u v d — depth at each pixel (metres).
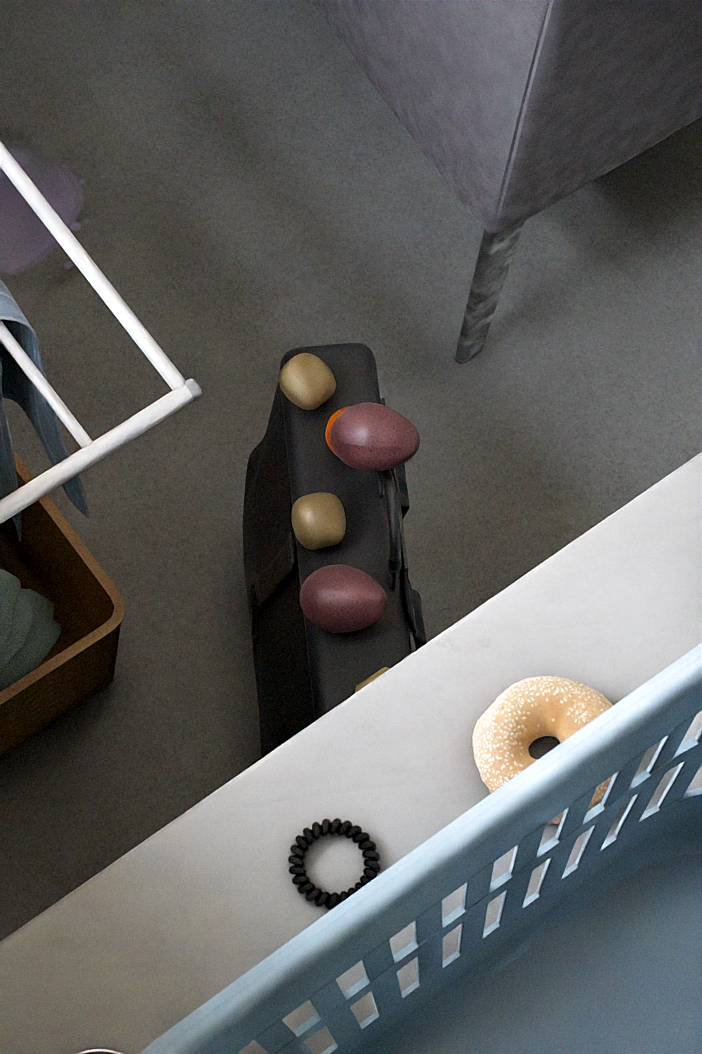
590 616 1.073
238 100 2.246
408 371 2.137
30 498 1.270
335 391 1.668
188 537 2.063
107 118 2.233
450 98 1.746
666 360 2.150
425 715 1.050
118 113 2.235
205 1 2.289
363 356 1.680
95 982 0.996
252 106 2.244
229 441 2.102
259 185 2.210
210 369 2.131
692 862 1.022
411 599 1.626
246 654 2.020
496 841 0.818
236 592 2.043
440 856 0.800
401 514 1.631
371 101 2.251
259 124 2.237
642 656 1.066
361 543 1.621
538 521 2.081
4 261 2.167
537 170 1.766
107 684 2.004
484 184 1.788
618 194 2.219
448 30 1.678
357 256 2.184
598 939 1.007
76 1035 0.987
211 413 2.113
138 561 2.052
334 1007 0.865
